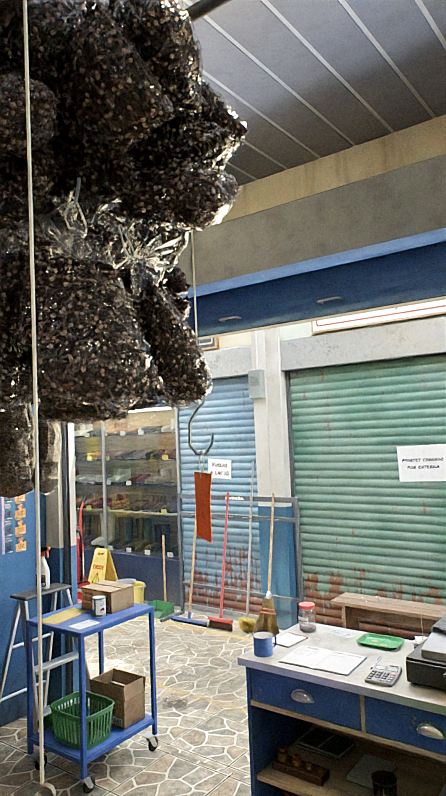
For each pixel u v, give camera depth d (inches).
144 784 128.62
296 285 127.31
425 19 85.16
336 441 218.23
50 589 154.52
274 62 93.18
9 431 47.20
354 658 98.94
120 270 40.77
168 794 124.71
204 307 142.16
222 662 194.49
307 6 81.44
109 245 26.01
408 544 201.50
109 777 131.85
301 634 112.32
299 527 218.04
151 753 140.88
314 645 106.34
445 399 195.80
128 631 229.57
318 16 83.46
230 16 82.69
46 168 21.22
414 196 99.94
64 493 170.14
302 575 225.06
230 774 130.93
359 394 213.48
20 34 19.23
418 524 200.07
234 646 208.58
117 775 132.47
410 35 88.38
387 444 207.00
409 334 199.44
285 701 97.81
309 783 98.63
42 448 49.84
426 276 111.02
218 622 226.47
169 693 172.90
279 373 228.32
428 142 112.63
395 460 204.98
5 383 21.53
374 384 210.22
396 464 204.72
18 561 164.70
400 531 203.66
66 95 20.14
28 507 168.38
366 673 93.43
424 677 87.19
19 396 24.56
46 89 22.59
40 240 22.80
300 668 96.34
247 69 94.64
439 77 99.21
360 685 89.18
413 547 200.48
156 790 126.28
